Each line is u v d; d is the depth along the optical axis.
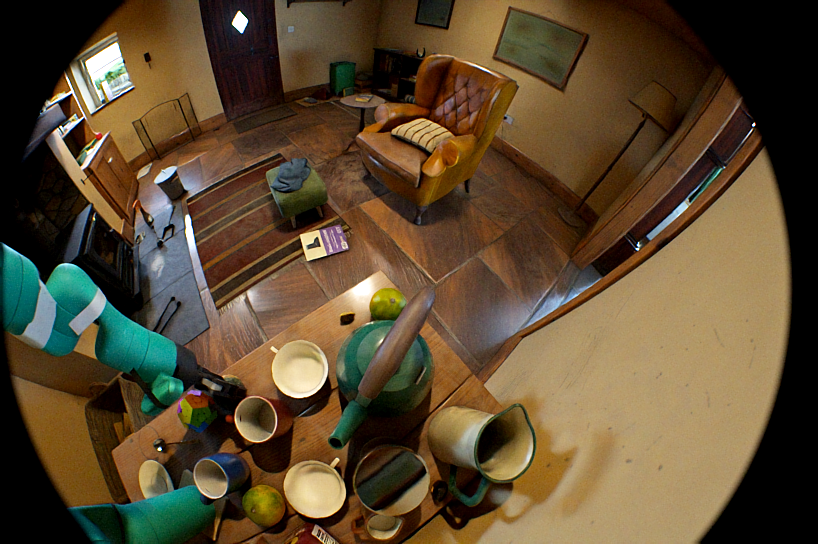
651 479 0.107
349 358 0.335
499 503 0.272
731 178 0.157
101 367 0.588
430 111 1.550
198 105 1.881
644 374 0.239
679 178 0.718
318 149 2.066
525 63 1.579
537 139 2.074
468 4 1.436
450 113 1.436
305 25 1.873
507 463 0.261
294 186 1.248
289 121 2.387
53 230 0.515
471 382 0.465
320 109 2.634
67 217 0.609
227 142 2.081
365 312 0.514
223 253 1.354
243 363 0.419
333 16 1.941
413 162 1.294
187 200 1.559
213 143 2.071
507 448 0.294
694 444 0.086
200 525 0.194
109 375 0.651
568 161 1.938
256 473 0.319
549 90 1.612
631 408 0.217
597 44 0.931
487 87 1.152
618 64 0.919
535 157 2.227
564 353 0.583
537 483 0.255
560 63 1.323
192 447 0.309
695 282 0.224
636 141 1.231
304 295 1.303
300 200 1.303
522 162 2.382
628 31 0.621
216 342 1.085
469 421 0.309
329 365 0.448
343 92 2.891
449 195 1.910
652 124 1.011
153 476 0.242
